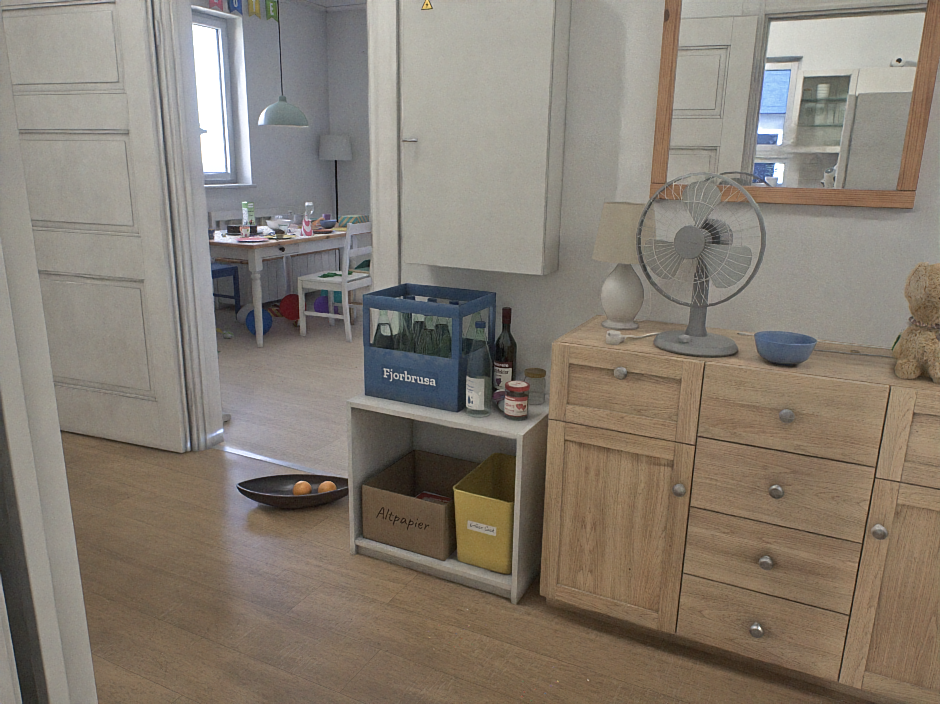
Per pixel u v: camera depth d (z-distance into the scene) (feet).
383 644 6.587
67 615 1.666
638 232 6.227
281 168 22.711
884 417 5.333
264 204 22.239
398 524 7.770
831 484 5.541
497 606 7.182
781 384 5.541
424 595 7.342
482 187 7.287
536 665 6.349
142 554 8.000
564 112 7.177
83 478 9.851
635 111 6.927
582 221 7.405
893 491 5.355
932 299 5.258
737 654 6.431
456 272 8.197
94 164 9.982
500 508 7.169
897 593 5.529
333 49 23.831
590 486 6.499
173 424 10.583
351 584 7.508
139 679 6.090
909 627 5.545
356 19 23.203
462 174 7.354
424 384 7.405
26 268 1.473
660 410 6.047
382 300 7.406
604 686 6.109
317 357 16.071
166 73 9.462
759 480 5.781
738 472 5.843
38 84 10.016
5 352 1.417
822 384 5.409
